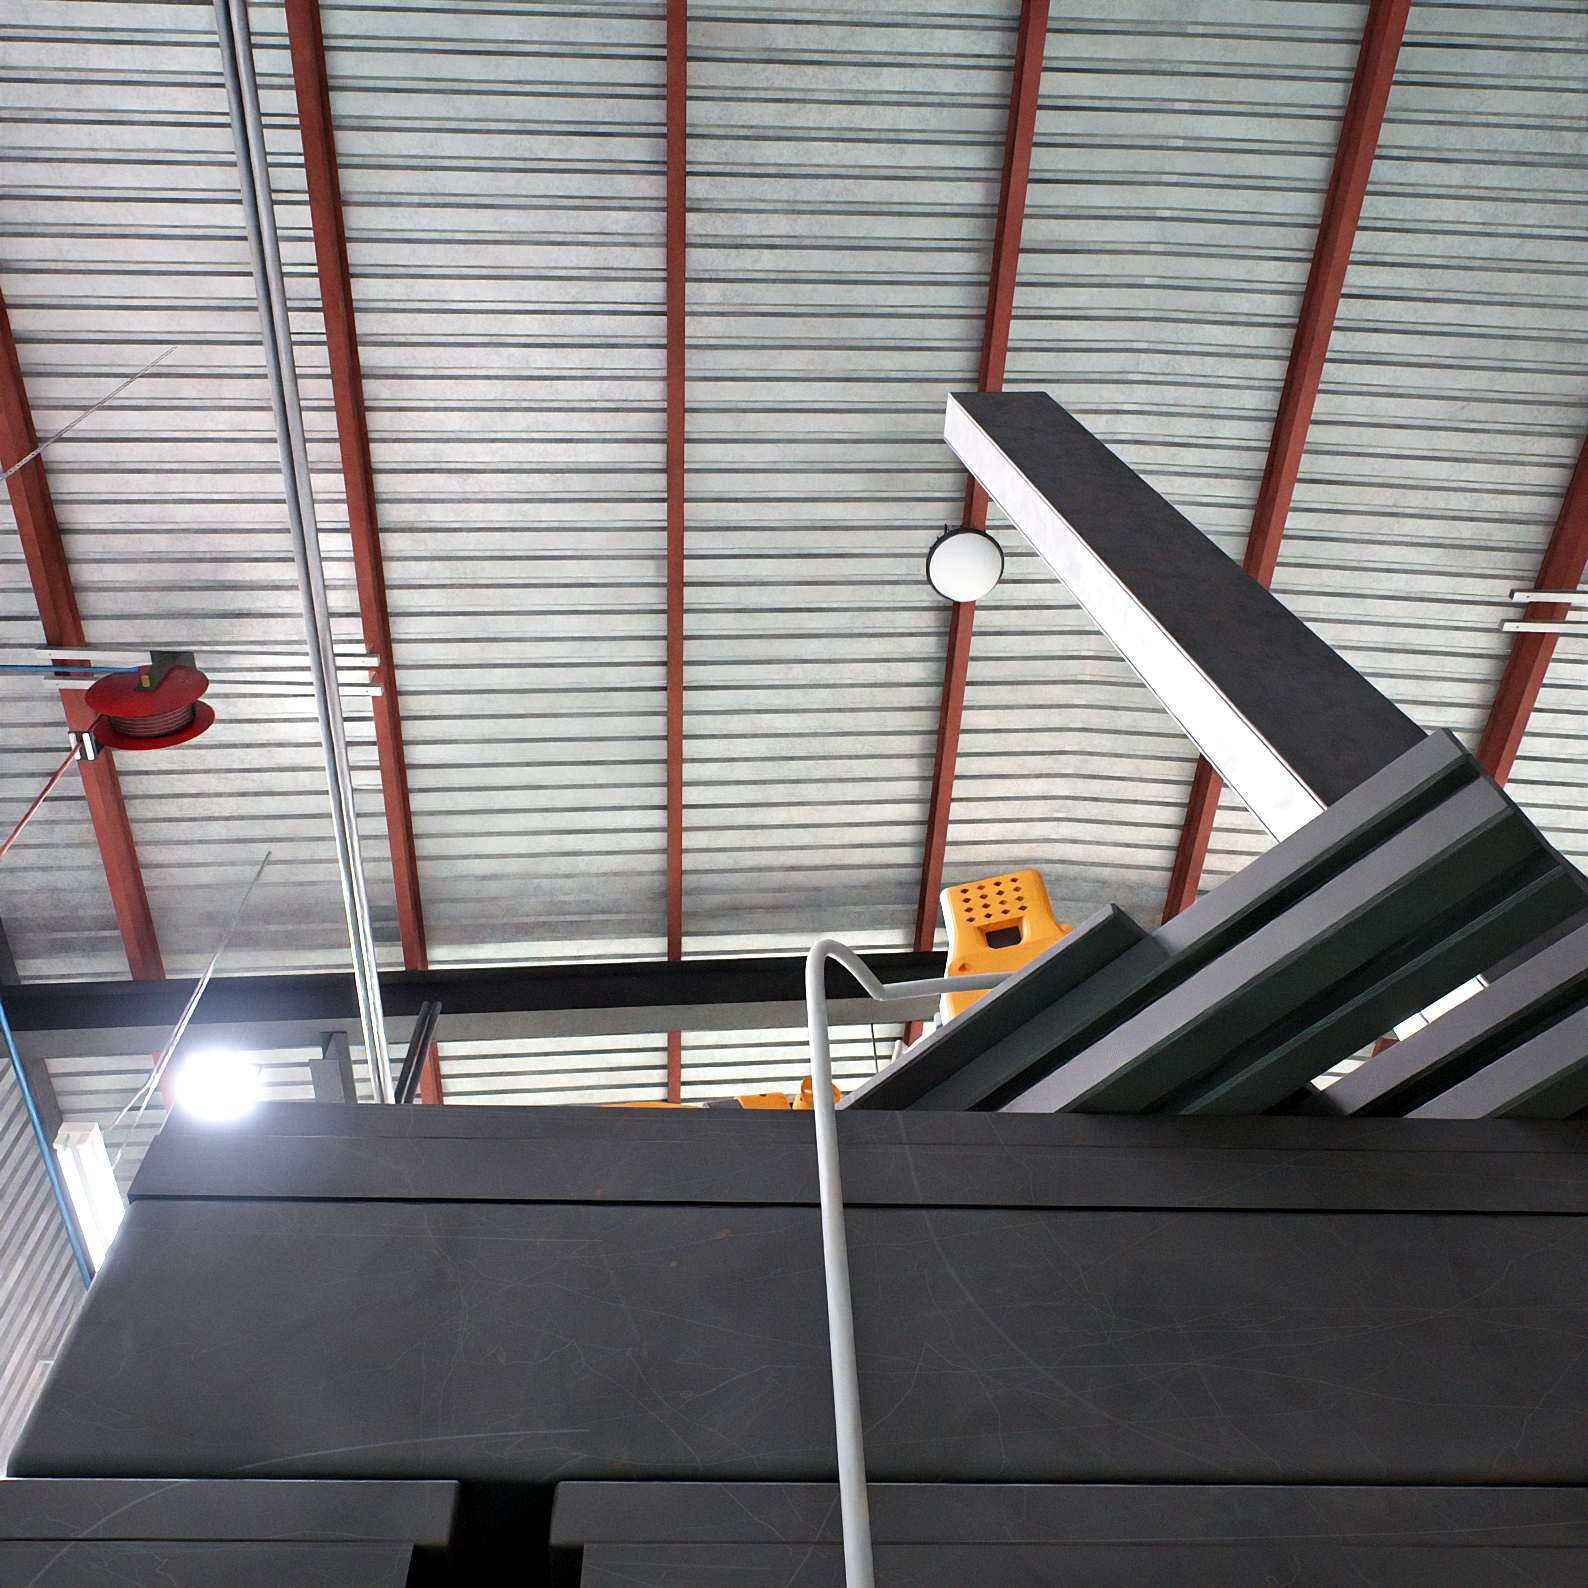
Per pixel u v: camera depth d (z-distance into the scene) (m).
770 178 5.474
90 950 7.068
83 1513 0.271
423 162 5.342
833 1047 7.881
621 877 7.132
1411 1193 0.353
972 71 5.347
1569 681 6.647
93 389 5.633
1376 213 5.636
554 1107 0.368
